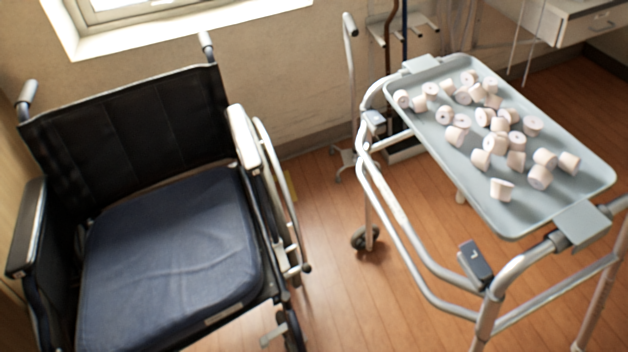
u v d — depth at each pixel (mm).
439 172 1786
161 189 1150
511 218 730
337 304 1359
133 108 1087
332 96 1828
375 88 1064
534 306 816
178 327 859
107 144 1093
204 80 1138
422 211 1631
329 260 1486
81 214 1109
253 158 995
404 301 1355
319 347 1259
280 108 1743
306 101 1782
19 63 1241
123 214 1087
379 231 1495
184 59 1451
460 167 831
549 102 2118
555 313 1301
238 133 1071
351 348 1252
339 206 1671
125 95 1068
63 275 946
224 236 1016
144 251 1001
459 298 1354
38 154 988
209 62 1122
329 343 1266
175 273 945
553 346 1227
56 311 873
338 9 1603
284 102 1735
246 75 1589
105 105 1054
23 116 960
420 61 1108
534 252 667
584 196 759
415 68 1083
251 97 1653
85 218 1118
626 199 737
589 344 1226
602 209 718
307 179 1794
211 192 1129
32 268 811
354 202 1683
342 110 1899
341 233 1571
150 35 1402
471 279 718
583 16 1425
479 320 743
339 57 1729
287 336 1146
